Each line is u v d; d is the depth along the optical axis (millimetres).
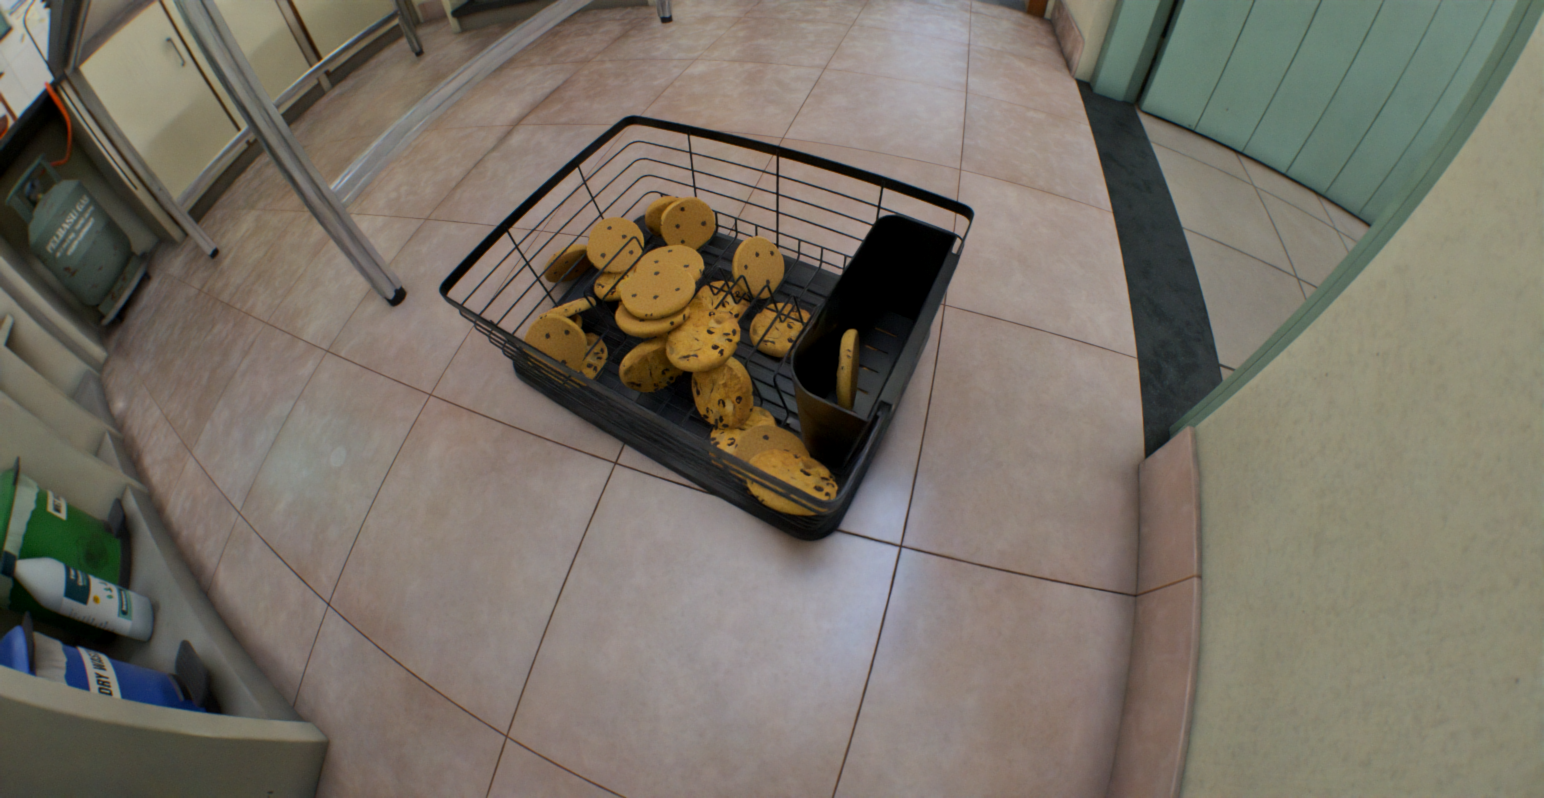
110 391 636
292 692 363
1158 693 321
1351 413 202
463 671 401
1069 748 352
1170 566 373
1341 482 201
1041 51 1040
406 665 399
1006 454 504
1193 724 269
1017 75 949
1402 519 143
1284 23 548
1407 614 121
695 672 410
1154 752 290
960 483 491
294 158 409
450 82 609
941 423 525
